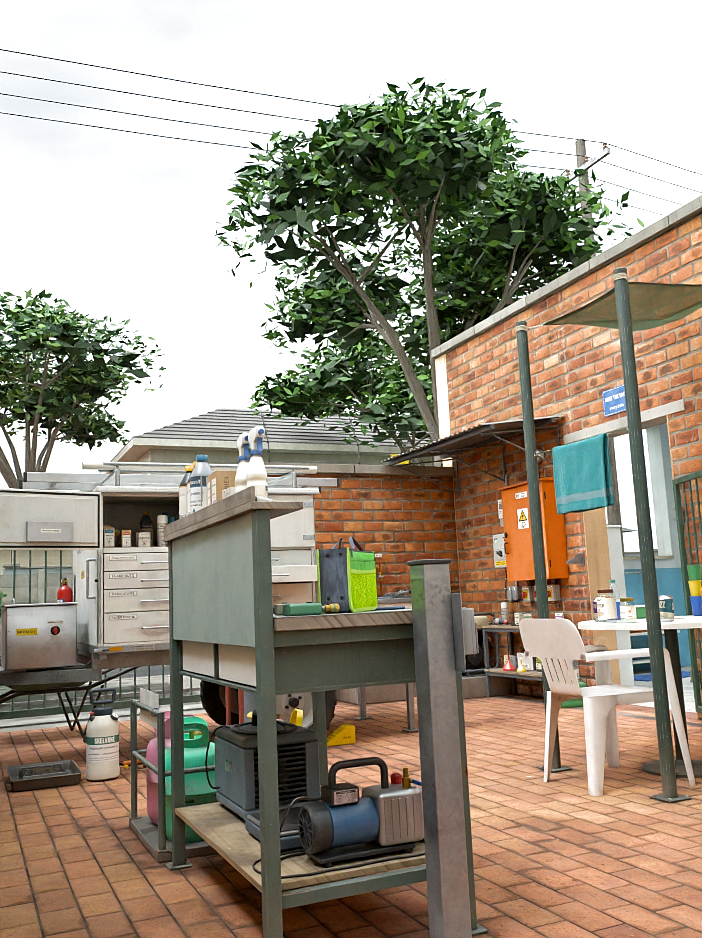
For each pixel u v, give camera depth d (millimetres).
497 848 3093
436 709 2235
